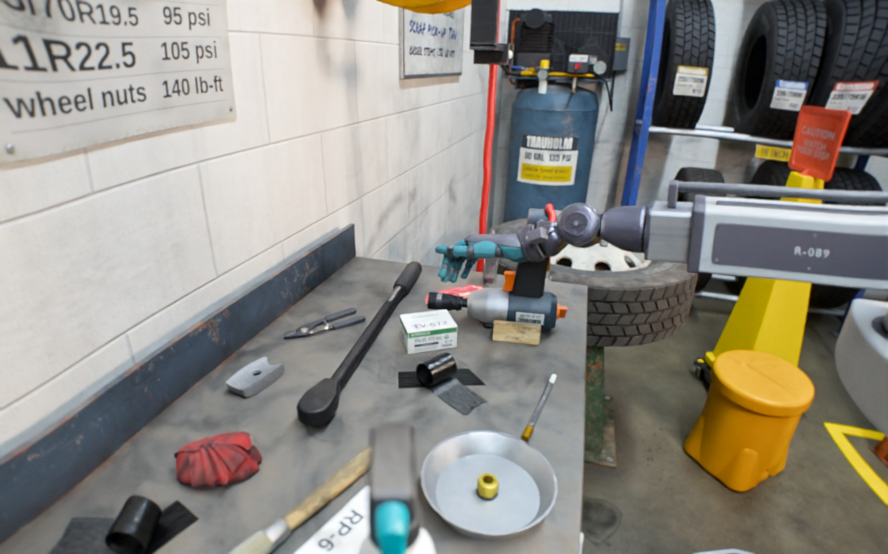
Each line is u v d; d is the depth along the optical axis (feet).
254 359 2.749
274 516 1.797
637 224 2.373
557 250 2.616
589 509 5.390
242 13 2.703
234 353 2.802
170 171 2.393
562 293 3.610
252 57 2.860
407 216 5.950
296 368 2.675
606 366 7.988
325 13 3.561
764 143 8.256
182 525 1.727
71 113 1.802
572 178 9.521
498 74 10.548
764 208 2.148
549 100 8.995
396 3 3.084
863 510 5.289
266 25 2.933
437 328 2.800
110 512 1.748
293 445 2.141
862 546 4.909
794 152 6.087
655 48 8.059
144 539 1.566
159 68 2.198
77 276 1.959
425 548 1.130
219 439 1.971
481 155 9.919
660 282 4.754
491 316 3.017
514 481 1.955
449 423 2.287
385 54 4.705
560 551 1.683
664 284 4.738
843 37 7.005
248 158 2.963
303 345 2.891
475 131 9.067
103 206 2.043
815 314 9.754
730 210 2.148
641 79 9.560
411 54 5.234
